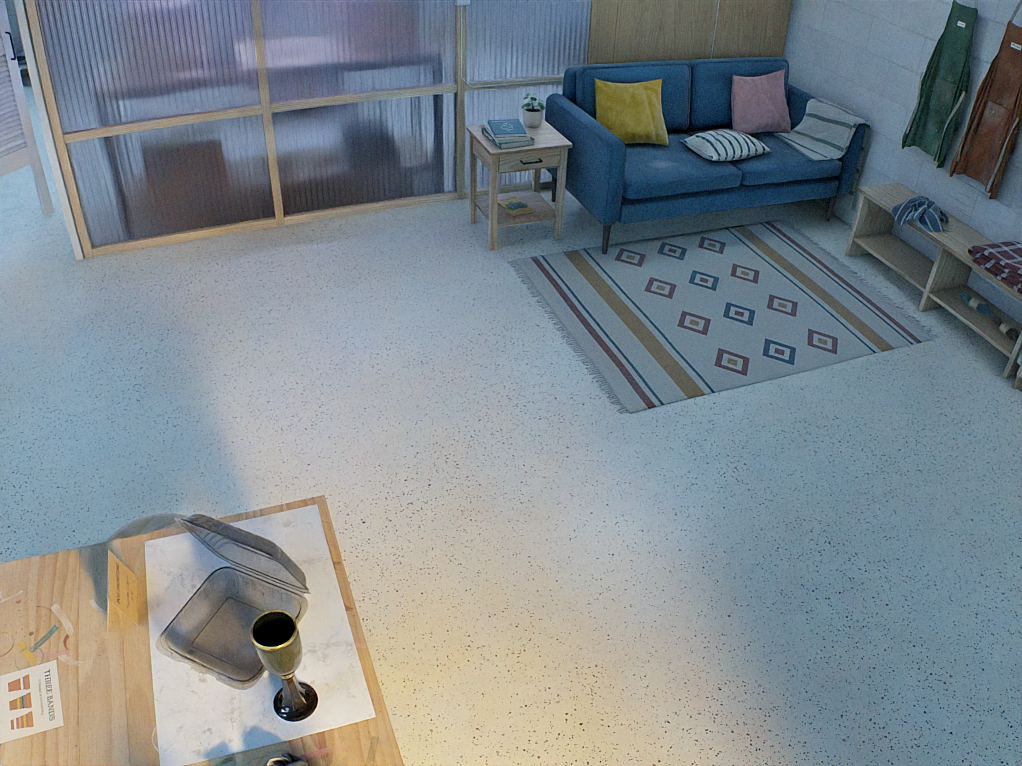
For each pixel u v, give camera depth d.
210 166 4.355
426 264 4.117
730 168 4.195
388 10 4.260
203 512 2.702
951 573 2.565
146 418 3.082
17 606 1.461
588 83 4.241
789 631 2.385
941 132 3.841
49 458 2.870
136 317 3.655
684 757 2.050
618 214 4.055
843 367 3.515
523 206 4.323
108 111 6.022
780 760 2.037
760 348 3.602
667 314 3.802
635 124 4.232
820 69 4.645
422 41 4.474
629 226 4.542
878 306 3.943
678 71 4.388
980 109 3.549
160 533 1.645
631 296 3.922
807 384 3.405
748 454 3.037
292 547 1.633
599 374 3.415
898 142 4.194
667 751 2.064
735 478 2.929
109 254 4.137
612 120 4.204
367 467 2.918
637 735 2.103
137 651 1.408
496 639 2.348
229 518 1.691
